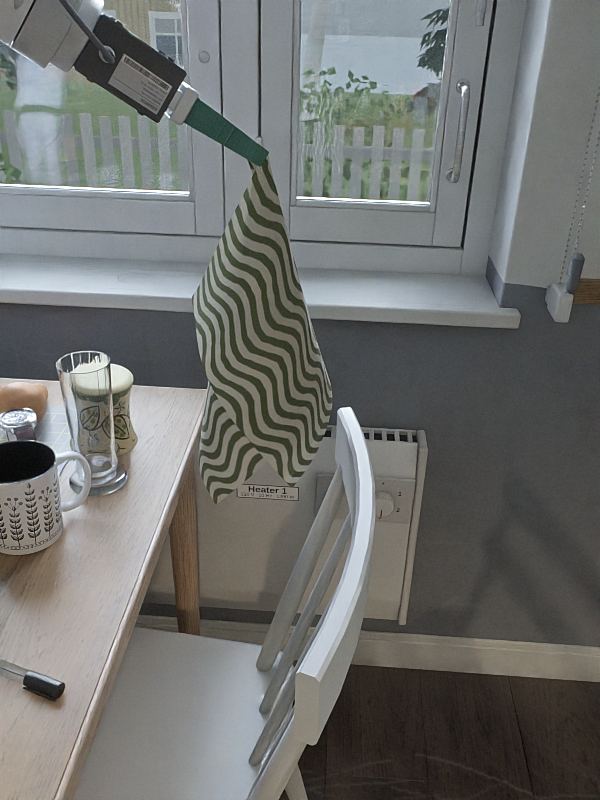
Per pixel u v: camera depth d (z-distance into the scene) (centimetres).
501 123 122.2
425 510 142.2
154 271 132.1
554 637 155.7
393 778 138.8
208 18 118.0
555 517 140.9
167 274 130.9
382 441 126.5
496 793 136.7
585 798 136.2
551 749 145.0
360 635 158.1
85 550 81.5
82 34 56.0
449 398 130.2
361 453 80.0
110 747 92.2
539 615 153.0
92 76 57.6
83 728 62.1
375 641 158.1
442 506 141.5
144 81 58.9
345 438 85.2
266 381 74.2
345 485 86.1
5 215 135.9
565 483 137.1
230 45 119.3
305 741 57.5
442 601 153.0
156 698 98.7
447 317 119.8
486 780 138.9
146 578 79.3
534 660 157.6
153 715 96.4
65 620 72.4
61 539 83.0
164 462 96.9
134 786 87.8
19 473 84.1
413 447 126.2
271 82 121.9
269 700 95.6
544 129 108.0
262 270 70.5
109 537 83.5
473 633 156.7
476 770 140.6
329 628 57.9
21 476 84.3
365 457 79.3
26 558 80.1
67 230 137.1
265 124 125.2
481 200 128.4
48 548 81.6
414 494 128.8
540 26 104.9
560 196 112.4
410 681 158.4
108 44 56.9
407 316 120.2
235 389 74.4
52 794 56.9
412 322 120.7
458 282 131.2
